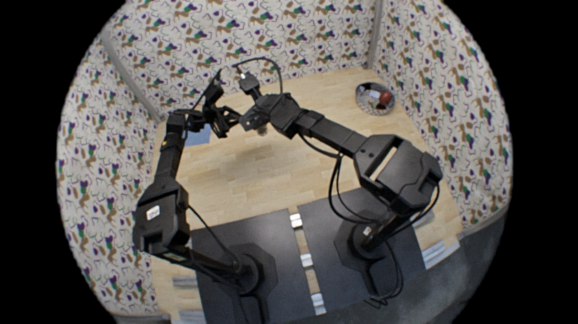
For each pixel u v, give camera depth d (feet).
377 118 2.917
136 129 2.676
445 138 2.137
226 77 3.148
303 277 1.907
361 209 2.171
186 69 2.768
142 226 0.834
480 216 1.568
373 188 0.866
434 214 2.016
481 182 1.546
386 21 2.400
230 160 2.840
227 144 2.978
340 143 1.043
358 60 3.385
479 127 1.438
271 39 2.727
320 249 2.026
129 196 2.220
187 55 2.560
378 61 3.172
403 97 2.850
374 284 1.645
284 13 2.370
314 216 2.202
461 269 3.569
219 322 1.717
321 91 3.291
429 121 2.391
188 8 1.902
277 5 2.233
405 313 3.460
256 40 2.685
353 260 1.900
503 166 1.069
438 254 1.894
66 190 1.007
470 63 1.205
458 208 2.056
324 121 1.177
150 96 2.938
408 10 1.775
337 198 2.266
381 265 1.704
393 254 1.440
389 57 2.800
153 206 0.904
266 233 2.170
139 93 2.710
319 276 1.893
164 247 0.769
